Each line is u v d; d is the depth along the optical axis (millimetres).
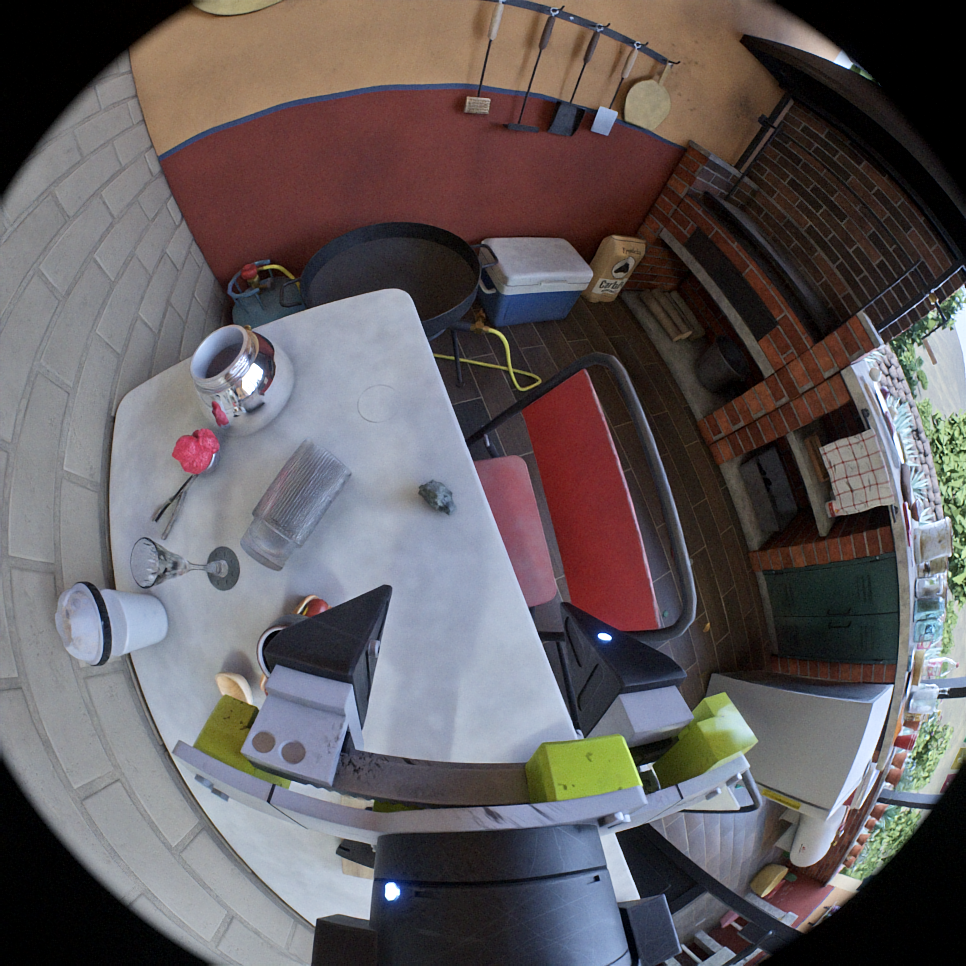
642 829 617
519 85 488
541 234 1233
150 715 211
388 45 265
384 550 348
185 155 297
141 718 191
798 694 591
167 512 301
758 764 566
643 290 1641
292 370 373
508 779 53
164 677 233
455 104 536
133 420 318
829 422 1018
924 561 432
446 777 52
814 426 1036
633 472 1292
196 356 273
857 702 335
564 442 495
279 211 693
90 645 119
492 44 319
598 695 83
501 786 51
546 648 1029
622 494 417
